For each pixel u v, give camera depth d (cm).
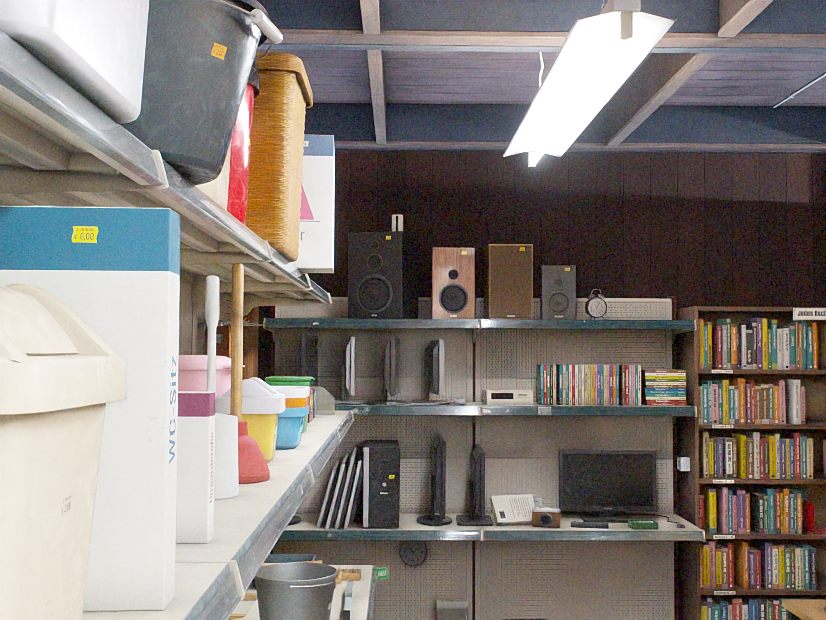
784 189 505.6
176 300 102.2
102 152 99.9
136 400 97.7
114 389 83.4
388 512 442.2
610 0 219.1
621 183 504.1
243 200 216.8
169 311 98.5
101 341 87.5
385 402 459.3
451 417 497.3
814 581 467.4
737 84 454.9
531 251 463.5
